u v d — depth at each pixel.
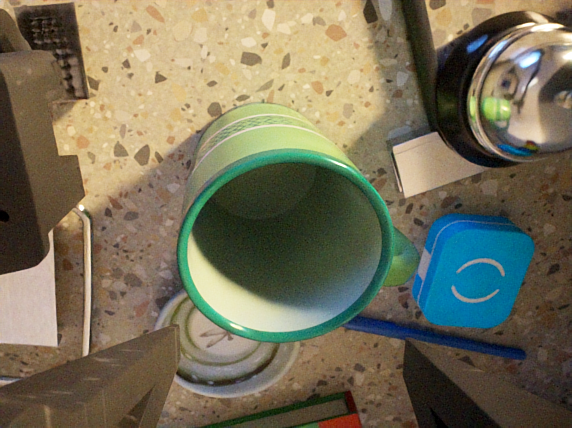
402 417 0.401
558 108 0.248
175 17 0.284
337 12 0.282
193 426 0.405
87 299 0.338
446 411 0.102
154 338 0.125
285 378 0.385
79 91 0.289
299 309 0.247
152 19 0.284
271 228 0.315
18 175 0.102
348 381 0.386
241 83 0.298
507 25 0.272
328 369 0.382
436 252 0.323
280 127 0.235
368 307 0.360
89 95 0.301
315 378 0.385
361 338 0.370
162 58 0.293
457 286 0.327
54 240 0.340
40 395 0.091
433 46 0.279
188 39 0.288
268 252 0.293
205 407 0.397
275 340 0.235
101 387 0.095
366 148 0.313
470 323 0.338
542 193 0.325
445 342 0.362
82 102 0.303
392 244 0.215
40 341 0.348
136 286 0.354
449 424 0.101
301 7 0.281
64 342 0.373
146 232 0.337
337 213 0.273
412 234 0.337
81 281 0.352
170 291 0.355
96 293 0.356
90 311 0.343
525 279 0.350
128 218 0.333
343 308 0.233
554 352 0.375
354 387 0.389
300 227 0.302
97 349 0.375
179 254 0.217
